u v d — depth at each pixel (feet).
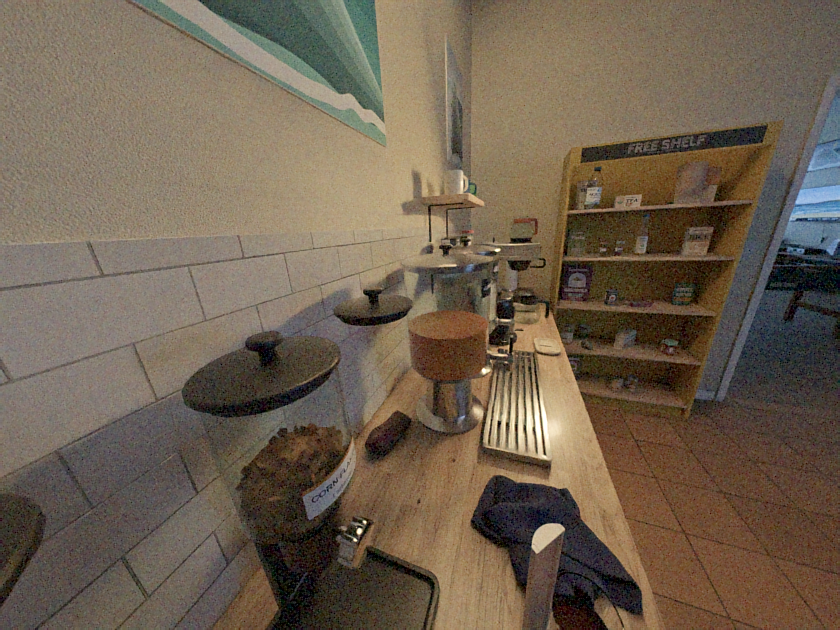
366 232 2.327
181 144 1.072
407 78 3.048
